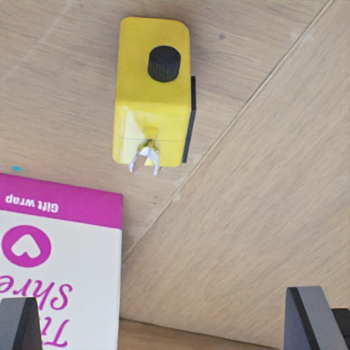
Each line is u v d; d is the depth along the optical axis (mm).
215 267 501
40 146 399
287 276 512
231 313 556
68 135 391
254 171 417
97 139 394
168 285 521
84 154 404
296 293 156
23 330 145
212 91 365
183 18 328
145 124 302
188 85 305
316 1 321
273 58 348
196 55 346
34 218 406
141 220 456
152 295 533
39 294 380
